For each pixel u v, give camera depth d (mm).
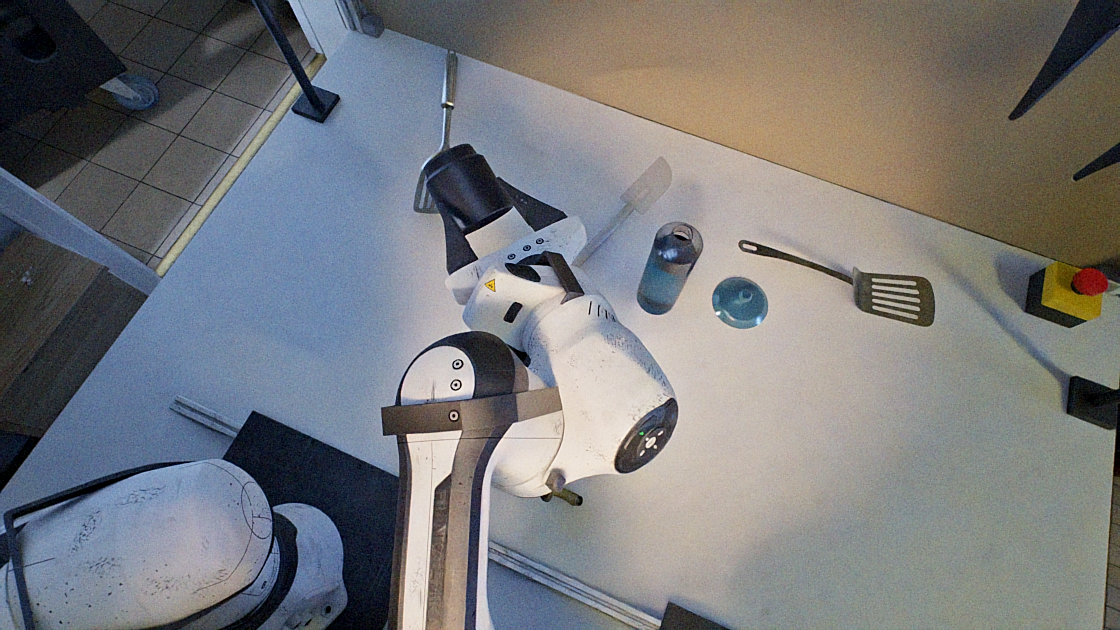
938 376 836
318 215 921
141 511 369
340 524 727
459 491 365
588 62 940
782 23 747
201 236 904
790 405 818
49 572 351
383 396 815
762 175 960
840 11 703
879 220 931
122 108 1929
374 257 894
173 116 1920
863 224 928
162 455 781
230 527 385
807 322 864
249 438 765
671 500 768
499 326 498
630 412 420
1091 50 372
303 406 808
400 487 387
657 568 737
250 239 903
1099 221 815
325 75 1025
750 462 788
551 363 474
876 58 737
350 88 1015
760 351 847
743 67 829
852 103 809
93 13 2083
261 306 862
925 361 844
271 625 608
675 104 944
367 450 787
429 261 893
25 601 345
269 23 830
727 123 935
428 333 850
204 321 852
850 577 737
